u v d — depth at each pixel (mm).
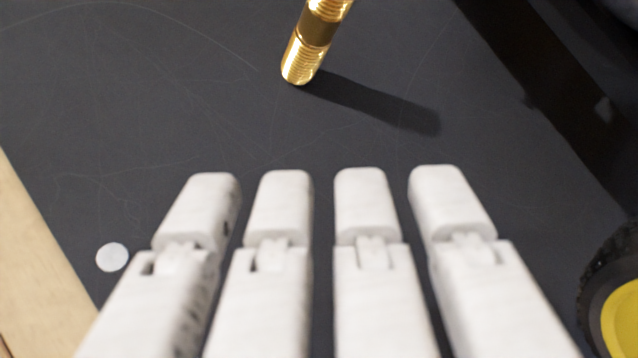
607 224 275
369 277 74
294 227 89
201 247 91
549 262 247
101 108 193
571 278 248
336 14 183
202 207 98
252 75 227
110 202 179
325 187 216
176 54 216
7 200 169
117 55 205
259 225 90
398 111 252
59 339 157
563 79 318
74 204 174
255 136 214
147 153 192
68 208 173
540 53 321
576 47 216
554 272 245
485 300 68
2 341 153
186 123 204
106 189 181
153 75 208
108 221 176
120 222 178
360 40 263
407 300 68
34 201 170
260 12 245
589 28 209
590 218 272
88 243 171
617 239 177
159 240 90
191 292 74
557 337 61
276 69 234
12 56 189
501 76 295
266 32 241
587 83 326
